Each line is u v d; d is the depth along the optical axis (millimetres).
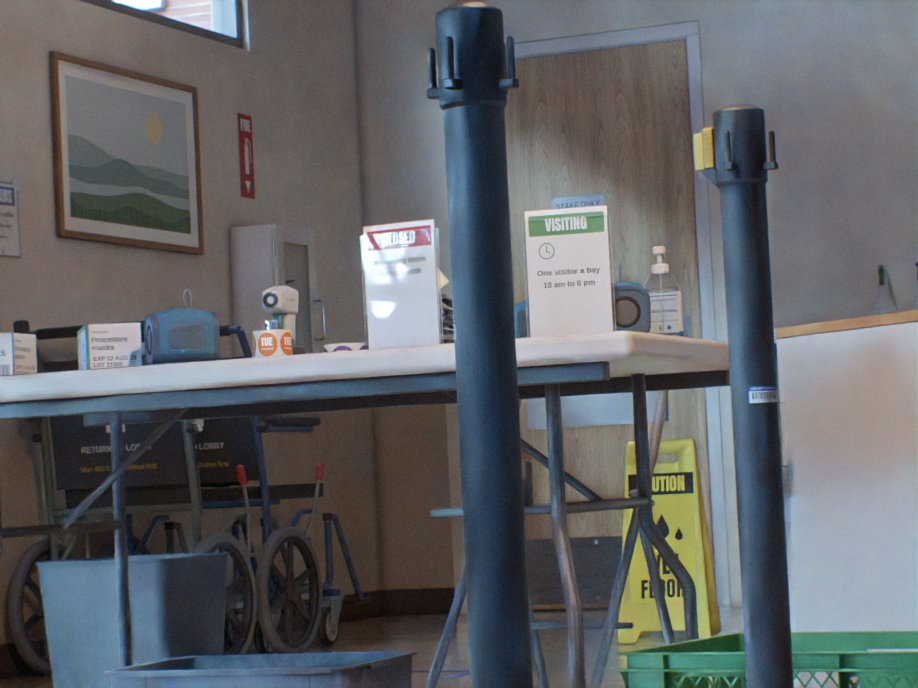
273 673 4333
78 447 7211
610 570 9238
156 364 4249
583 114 9340
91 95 7845
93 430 7185
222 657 4735
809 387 4767
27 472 7382
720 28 9118
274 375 4133
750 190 3286
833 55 8943
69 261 7679
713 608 7602
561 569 4032
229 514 8513
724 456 9060
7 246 7362
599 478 9269
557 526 4079
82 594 5339
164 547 8093
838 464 4686
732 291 3288
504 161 2502
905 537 4504
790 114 9000
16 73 7475
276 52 9081
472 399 2474
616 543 9232
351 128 9630
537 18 9411
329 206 9403
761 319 3278
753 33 9066
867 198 8876
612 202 9283
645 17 9236
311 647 7897
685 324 9147
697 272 9140
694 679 3941
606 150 9299
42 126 7589
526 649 2470
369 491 9556
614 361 3966
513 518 2470
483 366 2471
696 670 3680
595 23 9315
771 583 3257
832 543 4709
